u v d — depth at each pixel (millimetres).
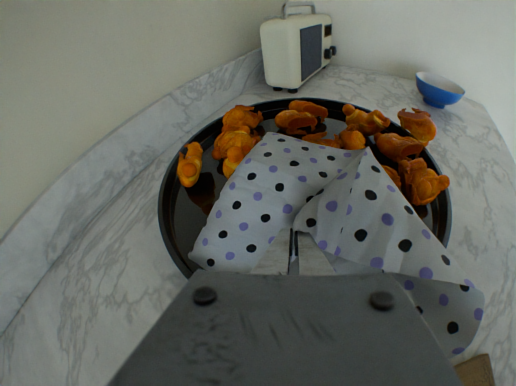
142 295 177
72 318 158
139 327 156
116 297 176
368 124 268
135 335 151
